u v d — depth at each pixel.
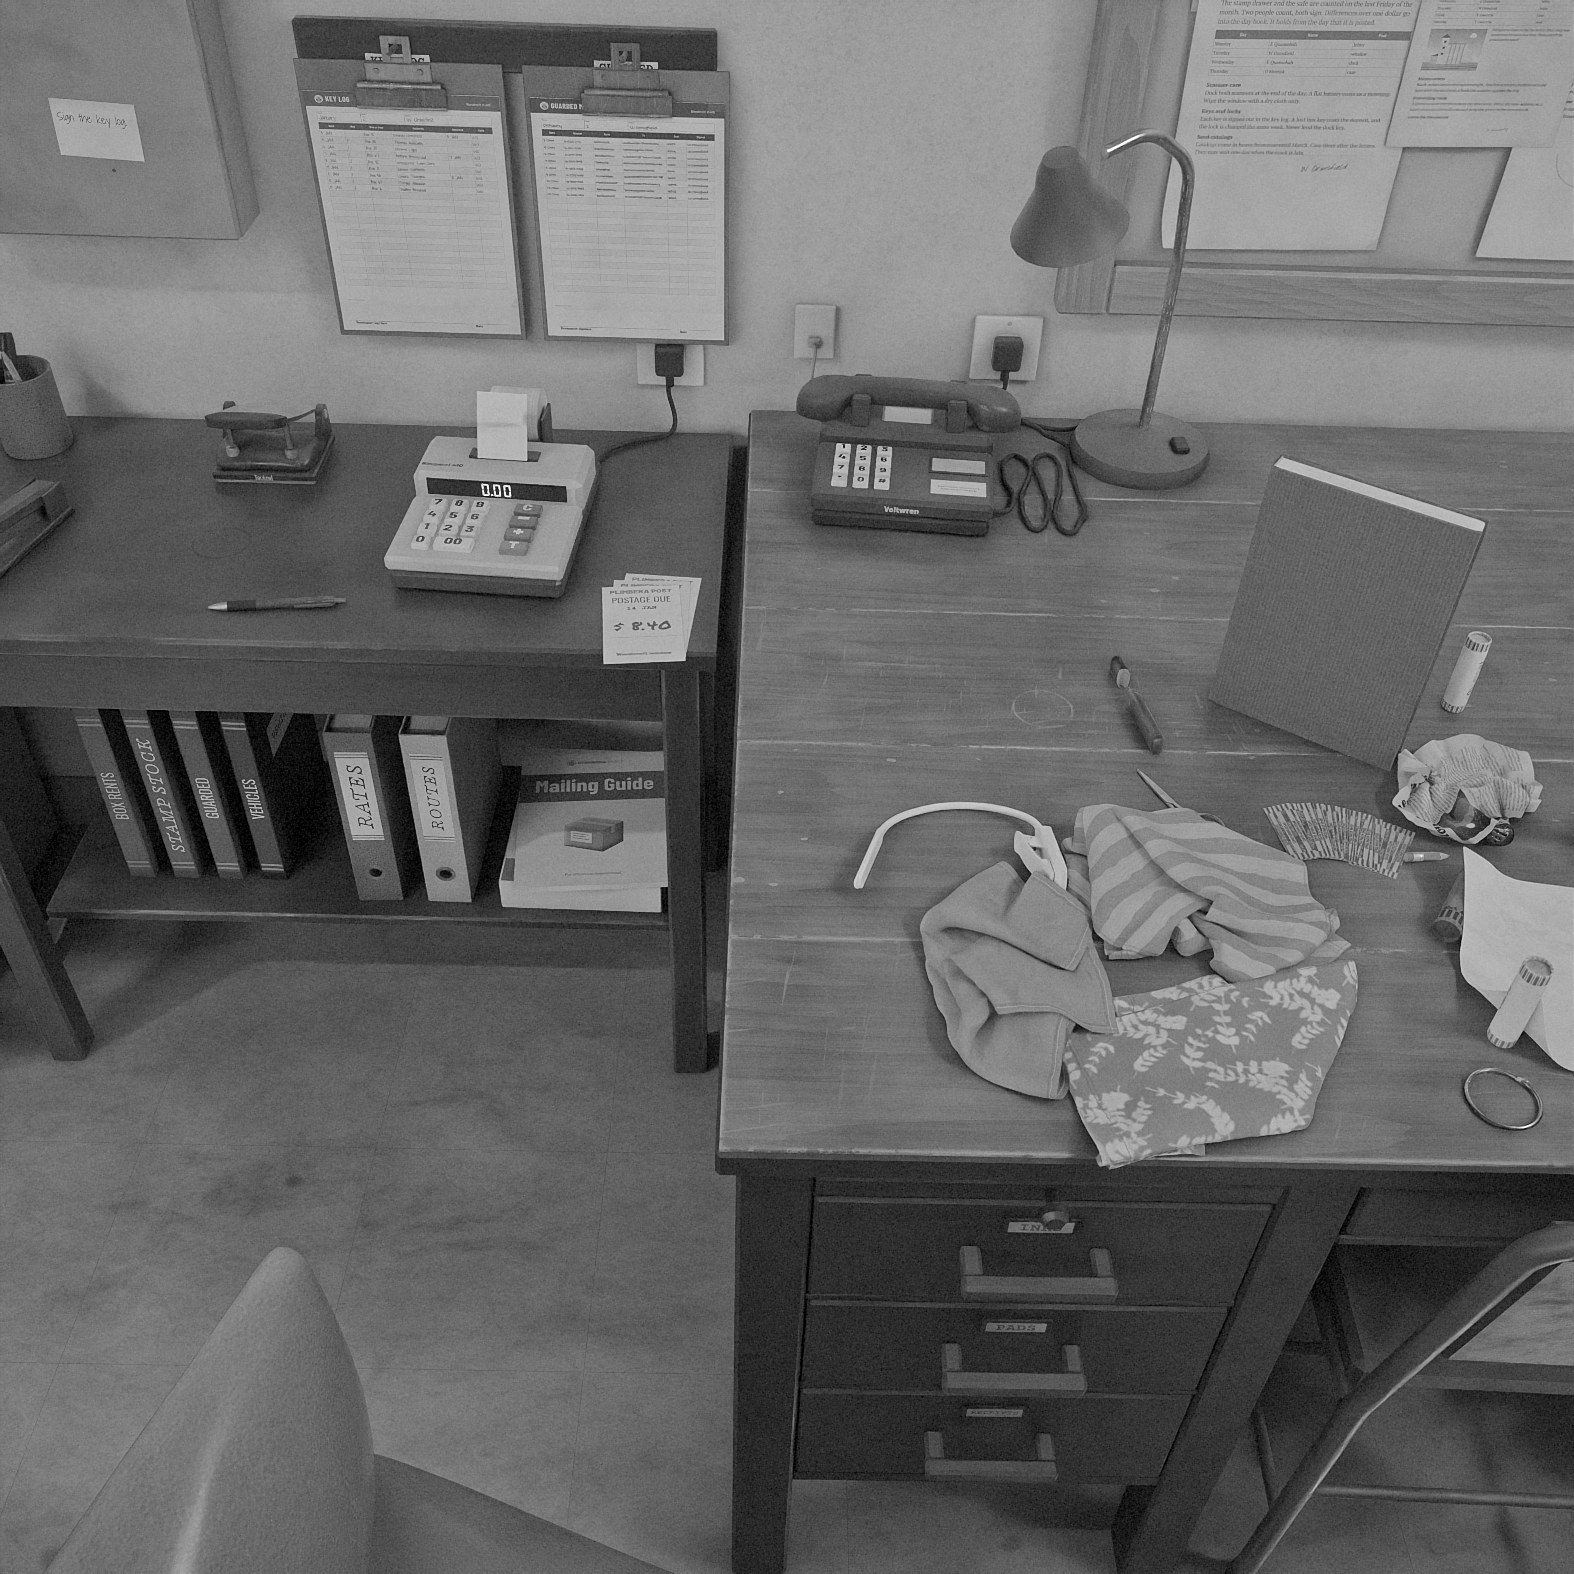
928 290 1.854
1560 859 1.341
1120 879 1.271
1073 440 1.853
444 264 1.808
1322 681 1.413
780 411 1.922
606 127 1.703
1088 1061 1.152
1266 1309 1.249
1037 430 1.806
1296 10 1.625
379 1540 1.194
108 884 2.070
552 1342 1.801
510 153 1.747
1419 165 1.739
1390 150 1.721
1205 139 1.714
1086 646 1.561
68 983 2.031
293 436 1.847
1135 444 1.820
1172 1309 1.252
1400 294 1.816
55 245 1.820
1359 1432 1.747
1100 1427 1.387
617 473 1.873
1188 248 1.796
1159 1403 1.356
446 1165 1.981
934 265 1.833
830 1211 1.156
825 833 1.339
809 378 1.931
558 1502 1.662
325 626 1.616
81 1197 1.930
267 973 2.218
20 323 1.885
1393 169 1.735
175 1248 1.880
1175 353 1.907
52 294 1.860
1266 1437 1.560
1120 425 1.852
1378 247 1.802
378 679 1.660
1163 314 1.737
